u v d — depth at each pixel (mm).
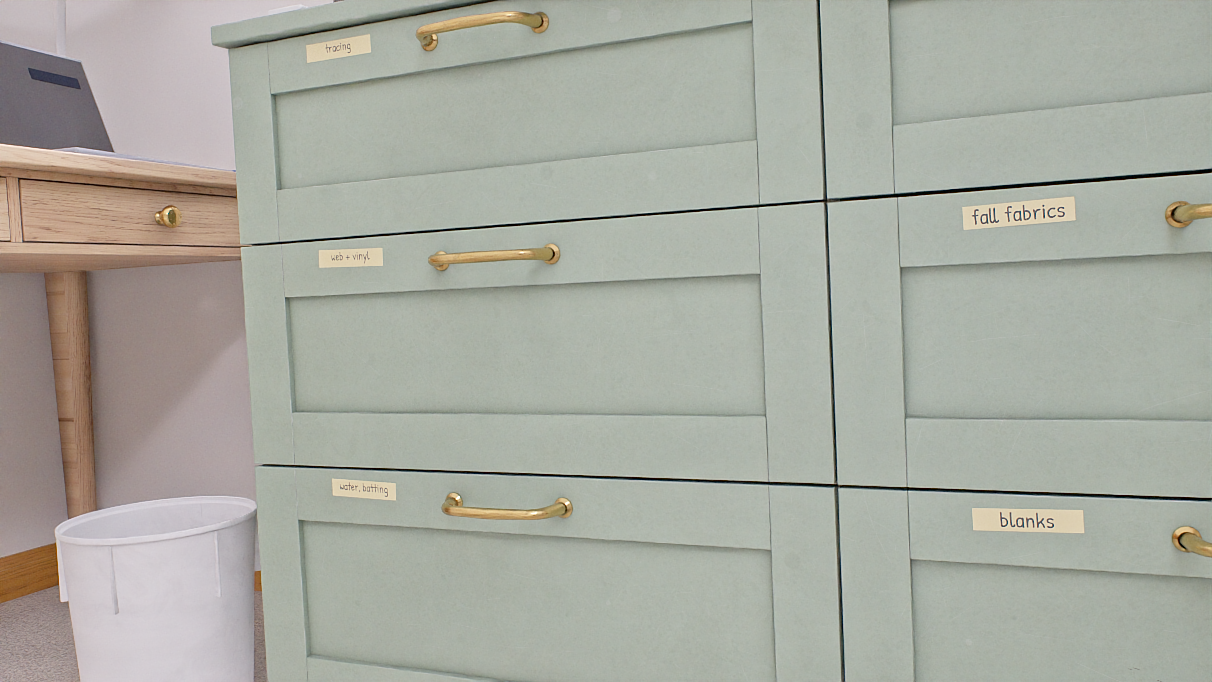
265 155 1131
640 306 968
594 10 961
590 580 1008
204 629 1235
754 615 941
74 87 1727
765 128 901
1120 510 805
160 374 1969
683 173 935
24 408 1950
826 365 892
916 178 852
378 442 1092
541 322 1012
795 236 896
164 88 1921
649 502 968
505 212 1013
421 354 1072
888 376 871
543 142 1000
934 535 864
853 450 887
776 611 924
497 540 1048
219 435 1917
